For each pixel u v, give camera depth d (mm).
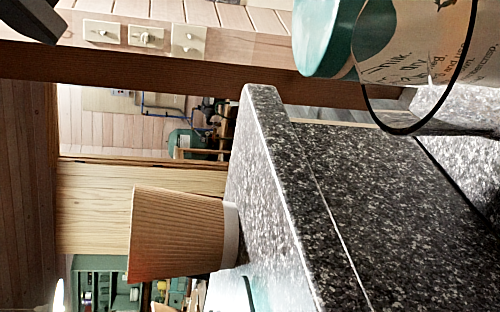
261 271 423
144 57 2129
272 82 2279
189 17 1733
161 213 501
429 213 451
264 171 432
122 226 5037
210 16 1784
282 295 359
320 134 543
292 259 341
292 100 2345
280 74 2264
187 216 510
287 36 1750
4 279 4978
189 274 530
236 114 6289
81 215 4919
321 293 299
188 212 514
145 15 1671
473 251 415
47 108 4459
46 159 4752
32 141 4631
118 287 5764
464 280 383
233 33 1715
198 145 6010
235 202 555
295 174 403
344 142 537
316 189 390
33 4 130
